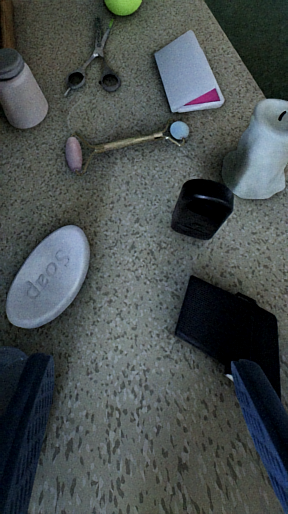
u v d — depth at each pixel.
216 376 0.267
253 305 0.279
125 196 0.368
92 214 0.360
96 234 0.347
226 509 0.243
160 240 0.335
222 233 0.331
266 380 0.137
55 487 0.253
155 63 0.486
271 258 0.311
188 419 0.258
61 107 0.457
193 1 0.563
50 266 0.310
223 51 0.483
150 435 0.256
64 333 0.296
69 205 0.370
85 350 0.286
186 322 0.277
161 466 0.250
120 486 0.249
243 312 0.277
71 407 0.267
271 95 1.168
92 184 0.381
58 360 0.285
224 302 0.283
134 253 0.331
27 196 0.383
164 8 0.562
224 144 0.391
